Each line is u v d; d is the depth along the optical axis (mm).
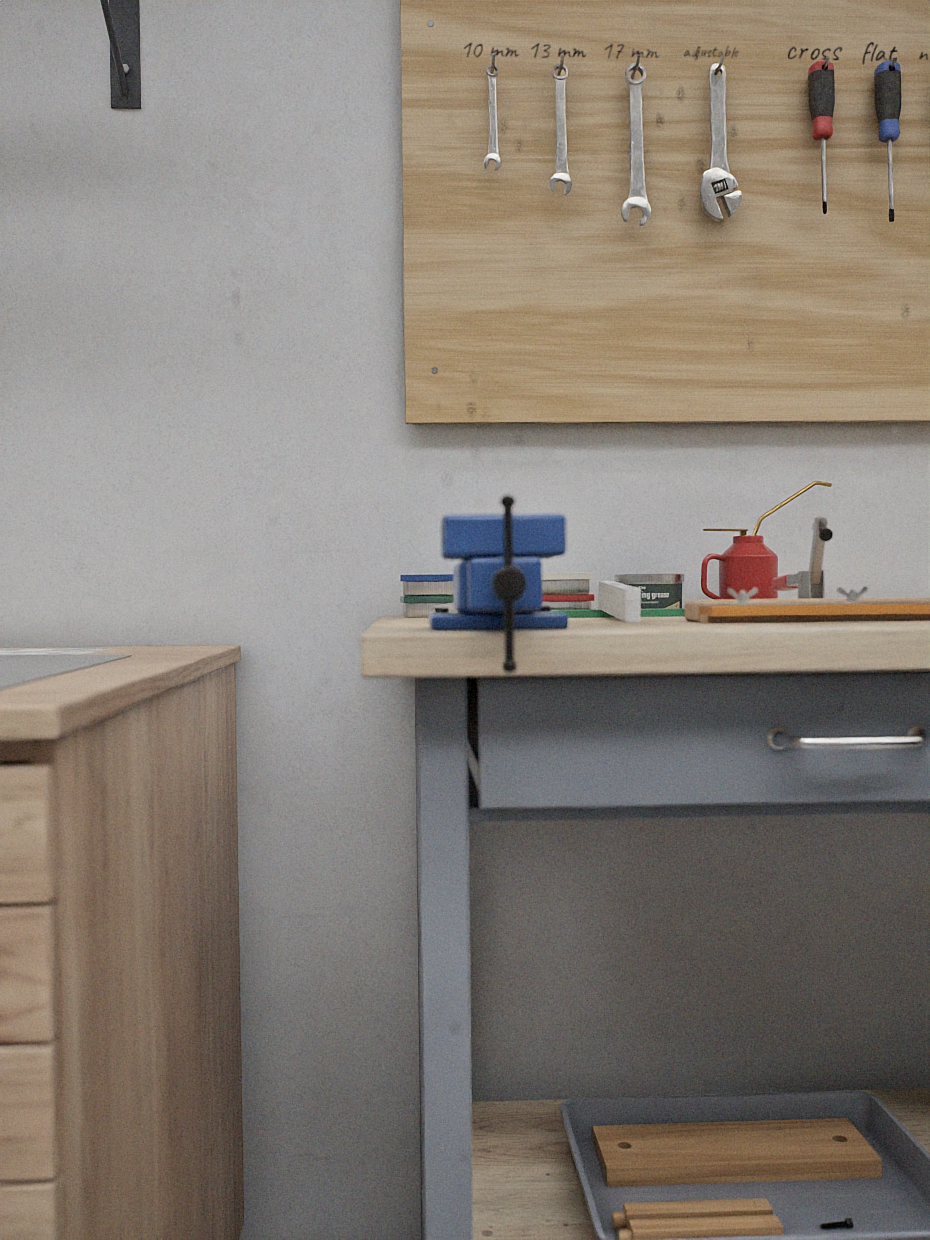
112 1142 948
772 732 1092
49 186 1635
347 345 1658
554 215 1635
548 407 1641
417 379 1632
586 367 1642
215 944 1457
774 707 1095
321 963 1678
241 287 1650
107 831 945
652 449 1681
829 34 1645
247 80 1643
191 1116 1286
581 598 1549
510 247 1633
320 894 1676
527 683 1084
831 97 1608
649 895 1697
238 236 1648
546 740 1086
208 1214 1385
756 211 1647
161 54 1637
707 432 1684
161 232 1643
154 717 1124
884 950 1714
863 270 1655
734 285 1648
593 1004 1697
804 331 1654
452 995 1090
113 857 963
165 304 1646
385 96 1652
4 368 1638
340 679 1669
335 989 1680
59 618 1650
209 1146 1397
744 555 1570
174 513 1654
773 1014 1709
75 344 1642
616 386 1644
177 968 1220
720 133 1612
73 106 1634
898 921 1714
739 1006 1706
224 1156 1506
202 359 1650
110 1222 939
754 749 1095
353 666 1670
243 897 1671
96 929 908
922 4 1650
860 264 1655
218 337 1650
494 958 1689
